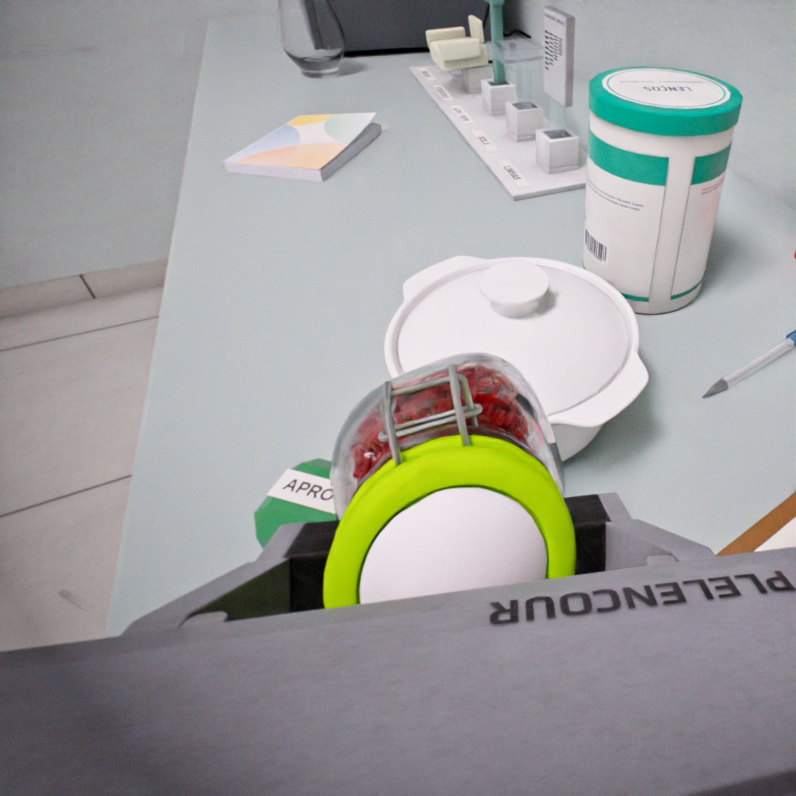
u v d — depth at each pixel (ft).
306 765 0.175
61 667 0.213
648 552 0.360
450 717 0.193
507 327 0.912
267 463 0.960
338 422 1.040
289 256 1.467
